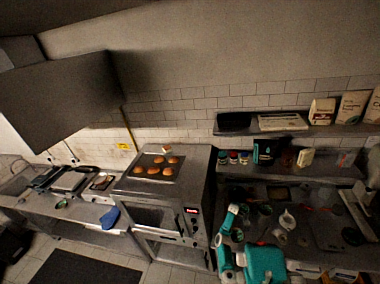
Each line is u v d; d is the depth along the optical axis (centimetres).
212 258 165.8
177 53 121.5
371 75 101.6
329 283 153.4
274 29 100.4
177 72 129.5
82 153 217.6
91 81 116.3
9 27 94.3
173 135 165.5
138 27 117.1
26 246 237.1
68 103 99.7
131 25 117.4
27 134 78.9
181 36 114.5
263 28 101.5
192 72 126.9
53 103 91.0
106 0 80.7
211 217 157.6
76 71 104.8
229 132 118.6
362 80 104.2
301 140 137.7
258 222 141.2
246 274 73.6
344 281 154.7
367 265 104.9
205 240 135.5
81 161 228.8
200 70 124.7
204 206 120.9
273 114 124.7
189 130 157.9
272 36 102.7
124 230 153.3
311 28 95.9
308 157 125.5
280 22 97.8
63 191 194.5
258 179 172.7
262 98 125.9
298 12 93.3
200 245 144.0
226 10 100.6
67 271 207.1
